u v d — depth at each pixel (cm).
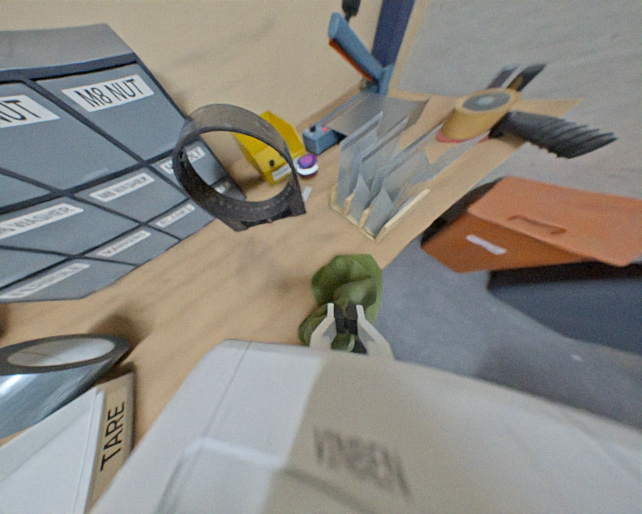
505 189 75.6
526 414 6.7
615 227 63.4
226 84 44.5
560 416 6.8
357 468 5.7
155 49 36.1
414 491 5.5
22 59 21.4
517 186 75.4
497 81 44.0
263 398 7.6
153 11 34.3
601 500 5.6
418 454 5.9
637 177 66.5
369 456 5.9
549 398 80.4
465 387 7.2
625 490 5.8
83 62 21.0
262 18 42.5
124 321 33.3
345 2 33.0
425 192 28.2
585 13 57.6
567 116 65.6
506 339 88.9
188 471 6.6
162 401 26.0
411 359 88.8
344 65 62.8
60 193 25.8
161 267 38.3
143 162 27.7
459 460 5.8
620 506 5.6
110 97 22.5
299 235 36.3
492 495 5.5
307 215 38.8
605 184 69.9
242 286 32.5
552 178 74.8
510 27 63.8
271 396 7.6
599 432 6.6
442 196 35.1
